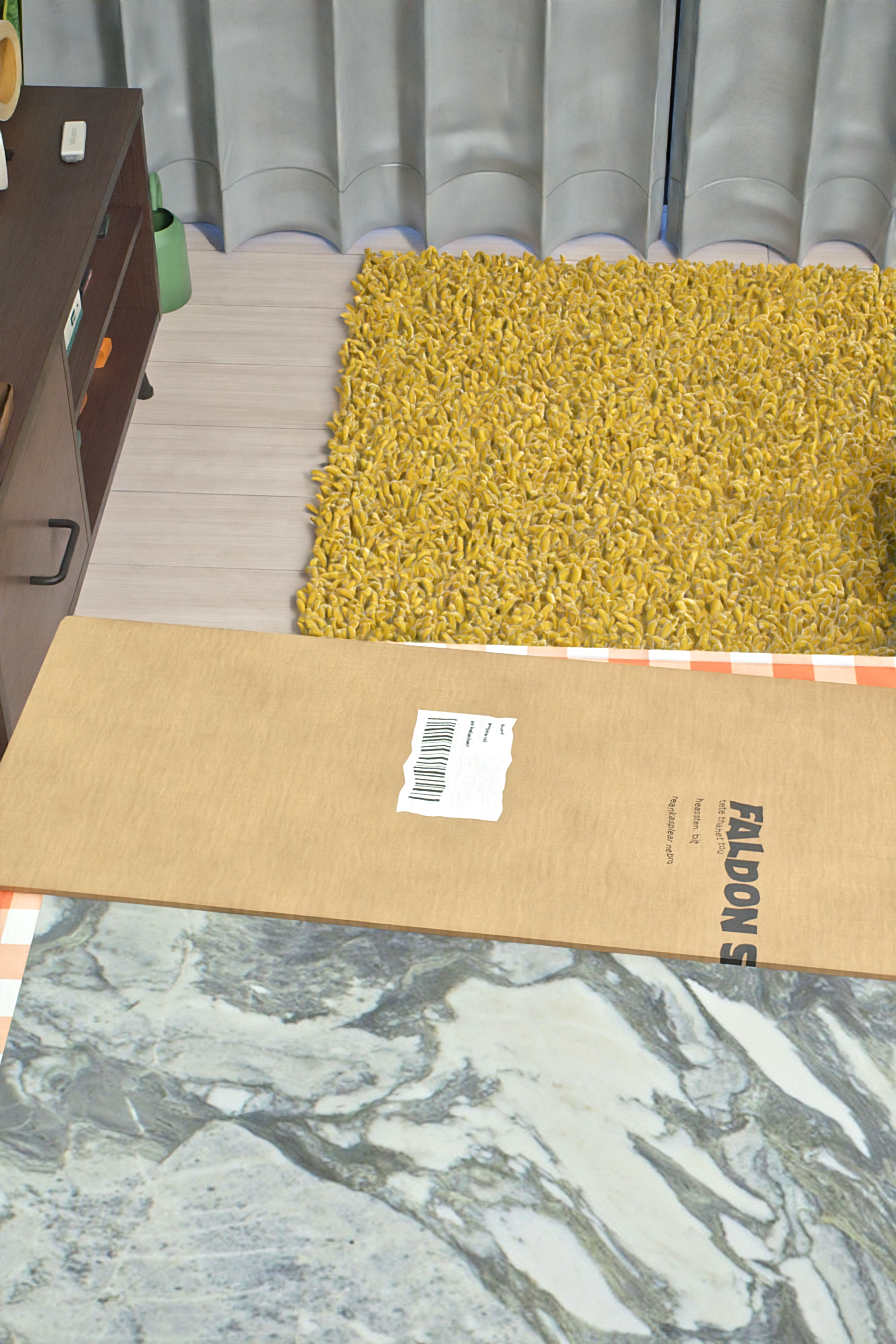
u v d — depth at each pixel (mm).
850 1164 941
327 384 2986
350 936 1040
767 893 1054
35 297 2355
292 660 1183
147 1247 911
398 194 3248
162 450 2871
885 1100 967
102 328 2597
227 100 3091
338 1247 911
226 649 1190
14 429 2171
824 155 3146
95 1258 907
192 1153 946
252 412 2936
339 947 1034
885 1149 947
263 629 2598
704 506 2739
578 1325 883
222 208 3177
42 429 2279
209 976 1021
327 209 3220
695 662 1188
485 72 3100
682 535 2688
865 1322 884
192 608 2628
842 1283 897
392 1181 935
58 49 3111
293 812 1096
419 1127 956
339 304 3138
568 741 1134
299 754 1127
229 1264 905
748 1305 890
